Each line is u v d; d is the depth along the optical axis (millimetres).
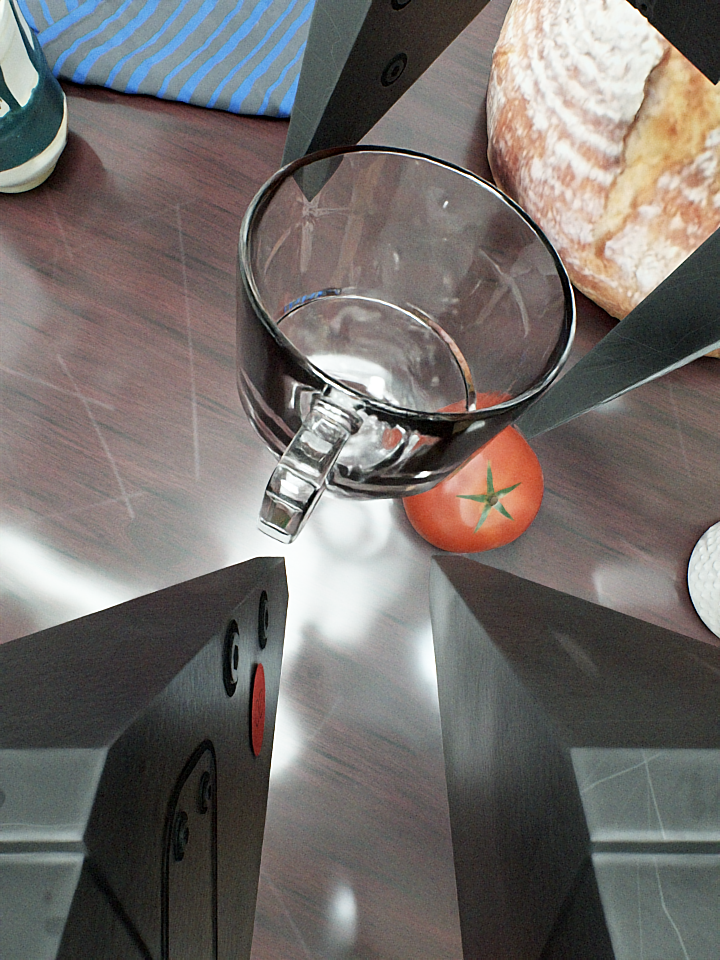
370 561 356
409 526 359
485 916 73
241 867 85
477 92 398
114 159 387
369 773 340
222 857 74
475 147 393
